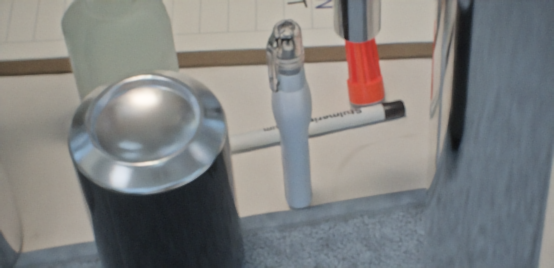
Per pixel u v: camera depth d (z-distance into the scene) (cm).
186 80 57.8
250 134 70.3
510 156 51.9
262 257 66.2
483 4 46.7
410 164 69.9
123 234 57.5
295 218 67.5
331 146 70.8
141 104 57.8
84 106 57.2
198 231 58.0
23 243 67.7
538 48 46.9
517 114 49.9
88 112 56.6
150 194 55.0
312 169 69.9
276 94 61.3
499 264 57.7
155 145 56.6
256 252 66.4
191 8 76.5
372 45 71.0
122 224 56.9
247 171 70.0
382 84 71.4
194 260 59.4
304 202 67.5
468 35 48.5
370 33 58.6
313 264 65.8
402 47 74.4
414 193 68.3
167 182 55.0
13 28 76.1
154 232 57.0
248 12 76.2
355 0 56.8
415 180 69.3
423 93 72.8
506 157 52.1
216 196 57.5
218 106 57.3
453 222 57.5
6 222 64.8
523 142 51.1
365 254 66.1
